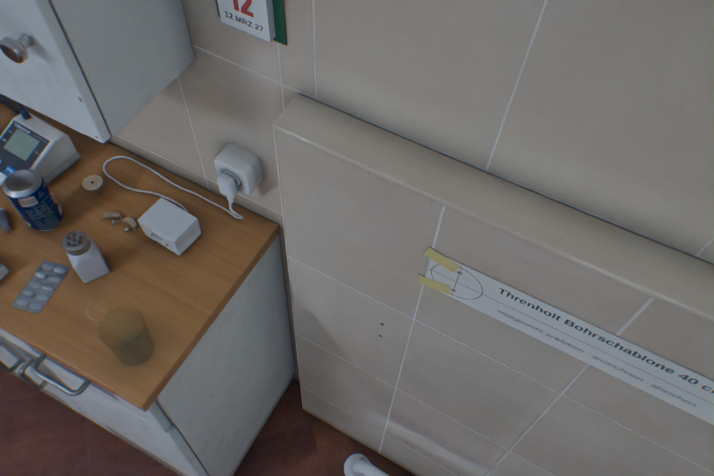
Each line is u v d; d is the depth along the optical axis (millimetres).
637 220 731
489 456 1344
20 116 1210
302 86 848
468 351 1031
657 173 668
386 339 1162
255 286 1221
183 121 1078
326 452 1771
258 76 880
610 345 815
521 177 769
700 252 723
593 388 920
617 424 964
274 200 1126
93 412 1526
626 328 775
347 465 1750
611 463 1073
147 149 1228
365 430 1673
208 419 1309
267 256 1210
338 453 1771
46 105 819
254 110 947
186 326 1059
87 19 712
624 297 733
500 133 733
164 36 839
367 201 848
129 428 1405
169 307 1078
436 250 854
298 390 1867
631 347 796
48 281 1098
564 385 956
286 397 1854
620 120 641
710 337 713
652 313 730
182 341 1044
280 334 1525
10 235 1149
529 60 640
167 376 1019
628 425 949
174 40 862
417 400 1315
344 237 954
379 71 755
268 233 1170
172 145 1164
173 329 1055
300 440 1787
